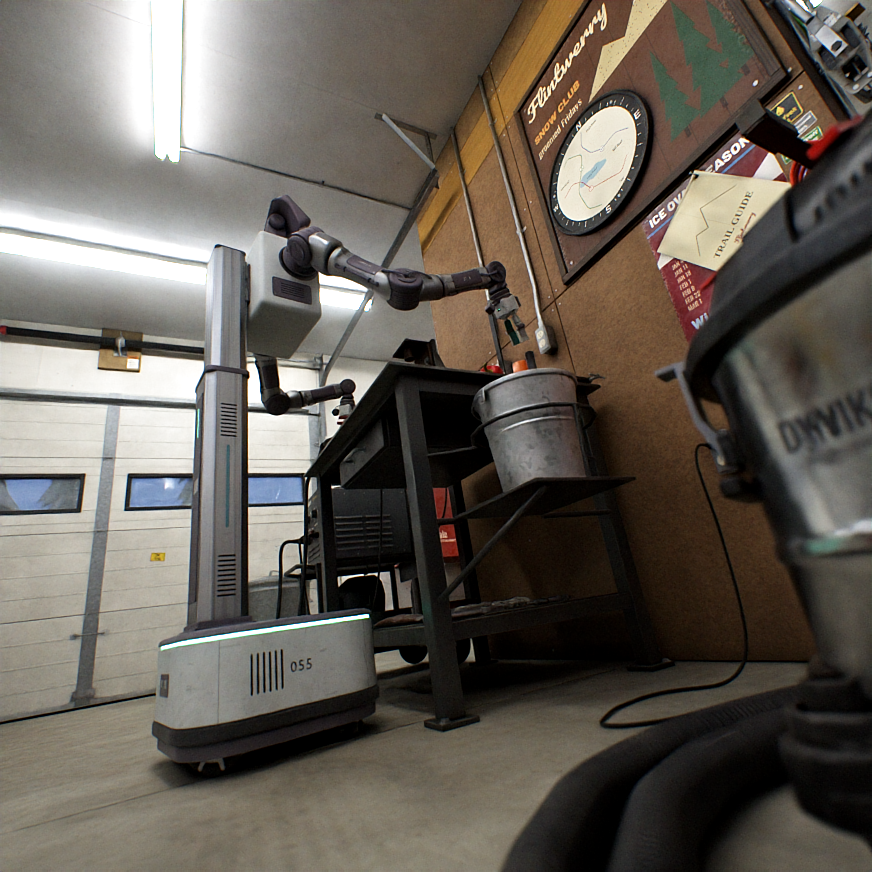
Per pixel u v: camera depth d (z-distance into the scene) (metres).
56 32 2.050
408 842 0.523
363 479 1.757
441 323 2.736
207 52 2.199
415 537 1.180
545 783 0.628
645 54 1.557
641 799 0.400
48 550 3.167
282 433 4.190
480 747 0.835
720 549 1.279
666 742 0.562
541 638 1.879
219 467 1.199
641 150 1.533
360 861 0.497
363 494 2.360
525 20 2.159
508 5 2.200
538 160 2.017
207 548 1.123
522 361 1.892
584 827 0.399
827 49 1.131
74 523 3.285
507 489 1.091
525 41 2.151
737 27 1.294
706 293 1.344
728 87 1.308
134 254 3.189
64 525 3.256
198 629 1.035
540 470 1.037
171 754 0.947
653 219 1.509
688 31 1.423
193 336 4.165
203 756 0.887
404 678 1.968
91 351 3.807
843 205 0.379
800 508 0.373
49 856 0.644
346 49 2.271
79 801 0.890
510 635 2.051
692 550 1.348
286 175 2.828
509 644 2.054
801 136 1.153
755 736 0.532
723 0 1.332
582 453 1.018
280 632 1.008
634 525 1.522
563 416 1.081
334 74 2.365
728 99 1.307
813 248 0.332
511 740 0.848
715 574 1.287
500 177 2.277
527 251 2.061
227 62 2.249
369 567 2.525
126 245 3.151
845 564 0.339
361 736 1.058
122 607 3.224
